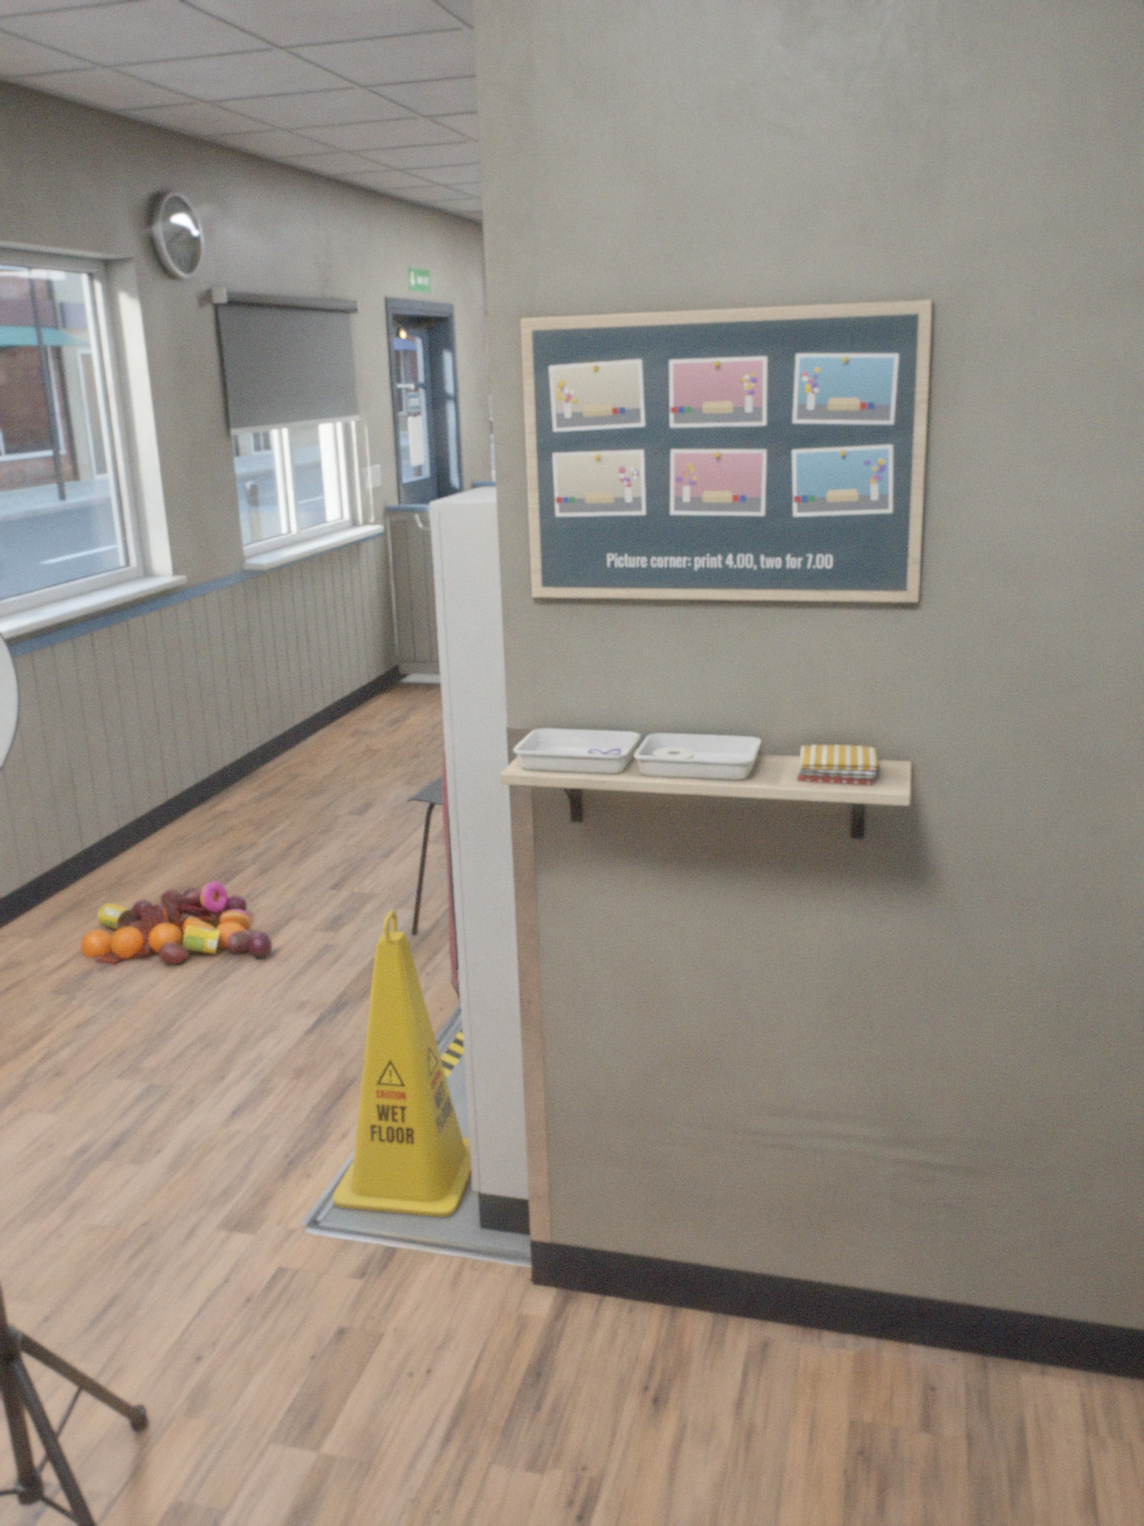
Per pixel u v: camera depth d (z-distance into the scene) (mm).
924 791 2072
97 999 3795
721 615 2077
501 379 2060
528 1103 2439
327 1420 2237
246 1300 2535
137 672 5015
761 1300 2426
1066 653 1955
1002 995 2136
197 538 5402
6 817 4319
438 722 6664
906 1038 2202
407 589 7397
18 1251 2702
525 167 1958
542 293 2005
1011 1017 2143
